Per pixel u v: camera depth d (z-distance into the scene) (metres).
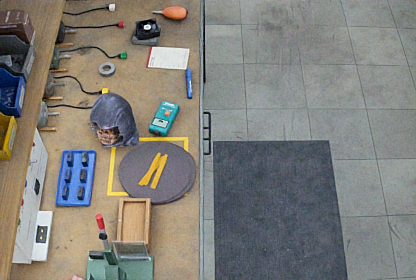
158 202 1.698
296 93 3.055
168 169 1.761
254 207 2.650
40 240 1.558
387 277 2.441
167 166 1.768
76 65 2.033
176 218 1.677
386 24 3.389
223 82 3.098
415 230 2.576
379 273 2.454
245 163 2.792
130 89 1.965
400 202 2.665
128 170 1.759
